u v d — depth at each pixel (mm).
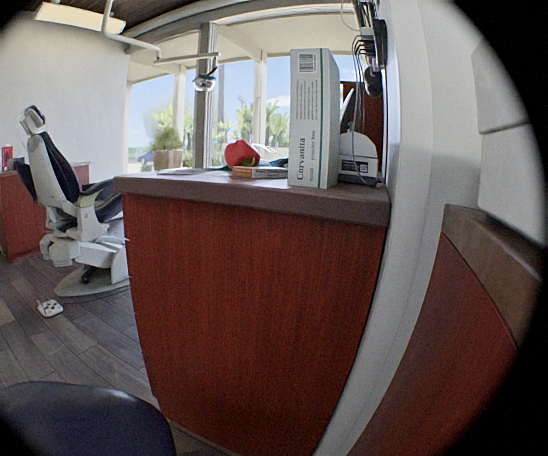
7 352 917
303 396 510
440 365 150
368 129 1691
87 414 337
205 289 568
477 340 103
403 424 172
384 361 309
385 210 350
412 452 117
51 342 1111
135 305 711
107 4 1424
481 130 148
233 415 633
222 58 5417
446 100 216
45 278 1788
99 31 2600
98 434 304
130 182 578
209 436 726
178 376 699
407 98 238
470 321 123
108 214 1702
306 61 410
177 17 2497
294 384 514
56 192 1350
